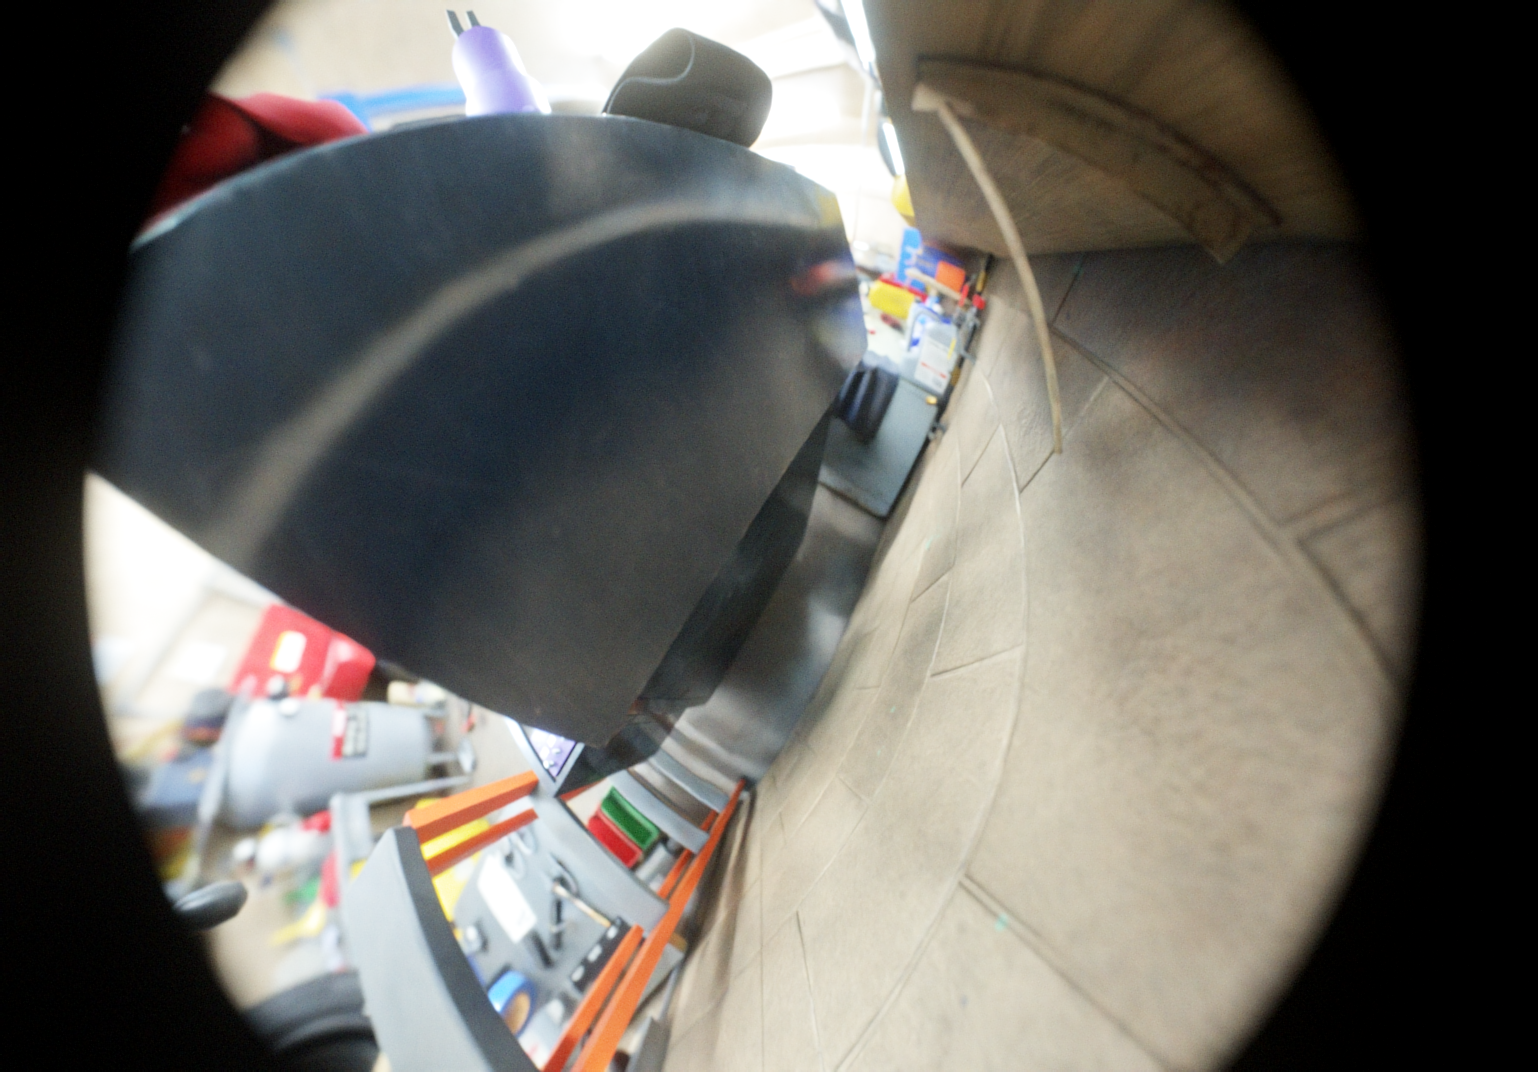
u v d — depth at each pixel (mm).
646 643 210
